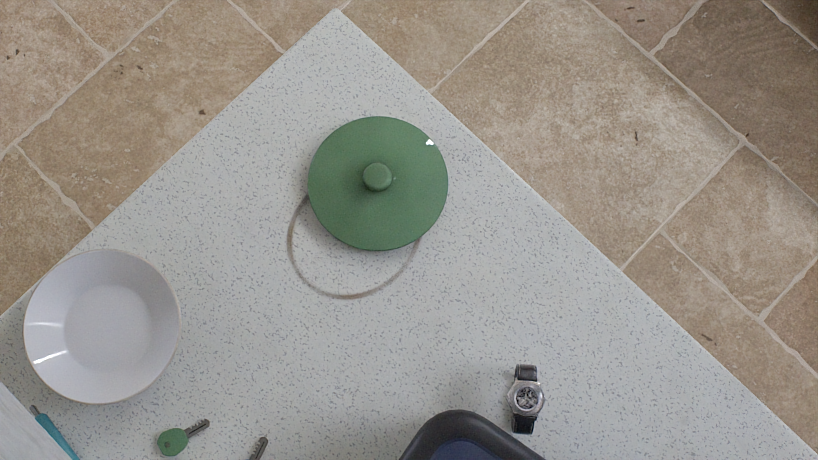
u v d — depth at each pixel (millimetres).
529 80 1734
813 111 1722
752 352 1637
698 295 1657
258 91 792
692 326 1646
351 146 767
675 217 1684
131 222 770
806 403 1620
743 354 1637
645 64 1740
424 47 1745
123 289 751
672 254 1671
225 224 770
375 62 797
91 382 731
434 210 760
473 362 748
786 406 1619
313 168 767
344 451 735
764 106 1724
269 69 796
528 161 1704
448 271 762
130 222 770
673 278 1662
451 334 752
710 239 1676
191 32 1752
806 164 1703
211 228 769
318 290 759
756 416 740
